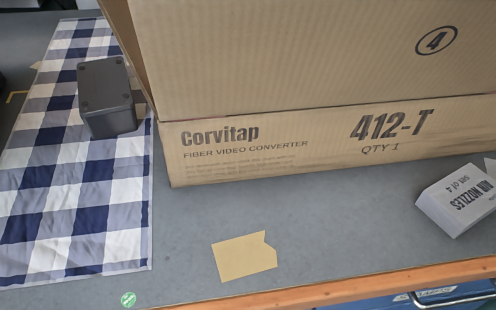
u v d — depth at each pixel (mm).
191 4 242
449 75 370
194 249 396
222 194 450
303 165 462
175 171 429
